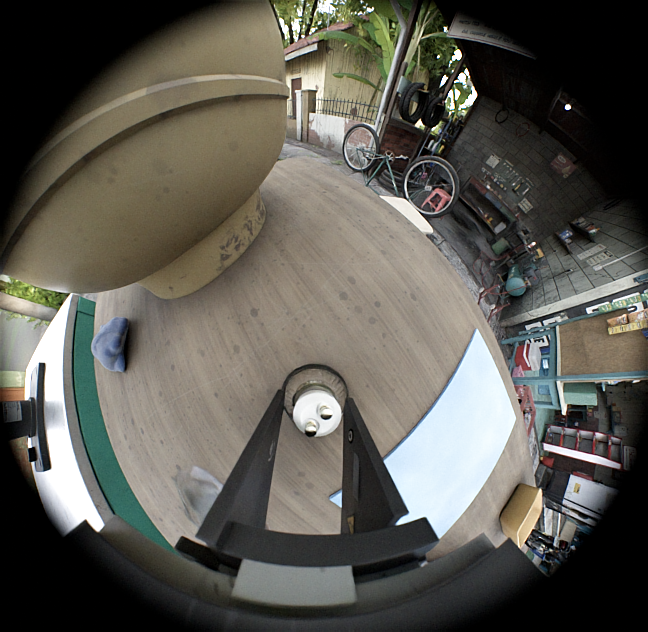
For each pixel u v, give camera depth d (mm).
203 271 105
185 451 72
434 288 143
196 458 72
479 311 146
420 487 78
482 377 116
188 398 88
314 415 58
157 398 81
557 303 556
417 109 776
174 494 52
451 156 1846
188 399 88
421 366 117
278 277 126
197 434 80
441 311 135
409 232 166
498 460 85
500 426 98
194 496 57
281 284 125
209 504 57
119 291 100
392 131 1188
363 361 114
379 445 95
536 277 852
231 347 106
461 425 99
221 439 83
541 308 746
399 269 143
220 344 105
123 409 66
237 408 93
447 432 97
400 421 102
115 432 54
